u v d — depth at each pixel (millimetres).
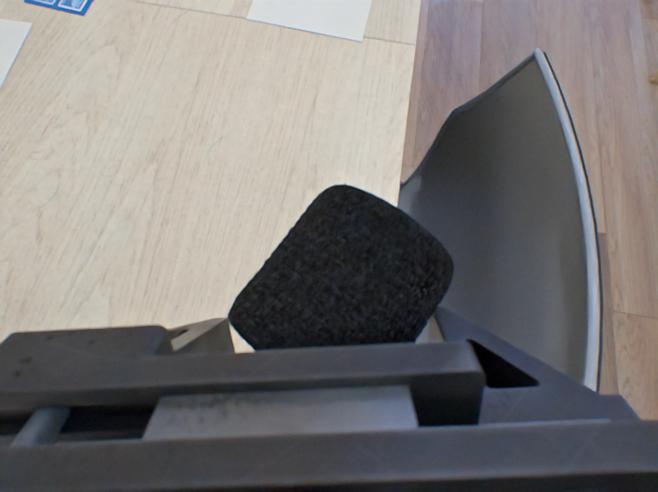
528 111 392
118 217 371
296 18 459
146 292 348
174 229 368
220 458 54
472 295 467
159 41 442
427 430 56
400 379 66
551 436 54
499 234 430
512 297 392
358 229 103
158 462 55
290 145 403
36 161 388
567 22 1487
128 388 67
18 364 73
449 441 54
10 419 75
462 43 1437
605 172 1275
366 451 54
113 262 356
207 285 352
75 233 364
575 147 340
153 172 388
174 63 433
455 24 1467
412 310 105
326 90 427
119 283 350
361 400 64
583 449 52
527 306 367
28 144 394
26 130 399
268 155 398
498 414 87
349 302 99
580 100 1367
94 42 439
